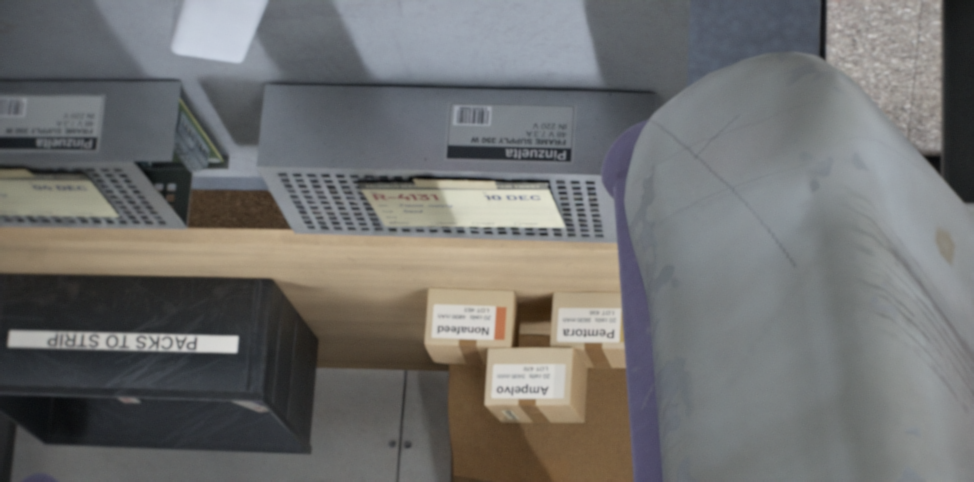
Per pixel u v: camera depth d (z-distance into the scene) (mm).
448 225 1312
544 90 1237
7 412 3148
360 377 3481
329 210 1303
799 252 93
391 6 1144
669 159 99
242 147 1355
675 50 1179
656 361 94
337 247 2887
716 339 92
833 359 88
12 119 1257
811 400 87
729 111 99
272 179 1257
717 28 789
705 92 101
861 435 85
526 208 1276
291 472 3452
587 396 3191
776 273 93
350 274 2996
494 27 1163
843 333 89
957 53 1341
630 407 94
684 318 94
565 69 1212
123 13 1169
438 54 1202
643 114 1229
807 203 94
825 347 89
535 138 1230
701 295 94
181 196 1356
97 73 1251
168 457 3479
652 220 98
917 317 92
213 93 1272
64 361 3028
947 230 100
